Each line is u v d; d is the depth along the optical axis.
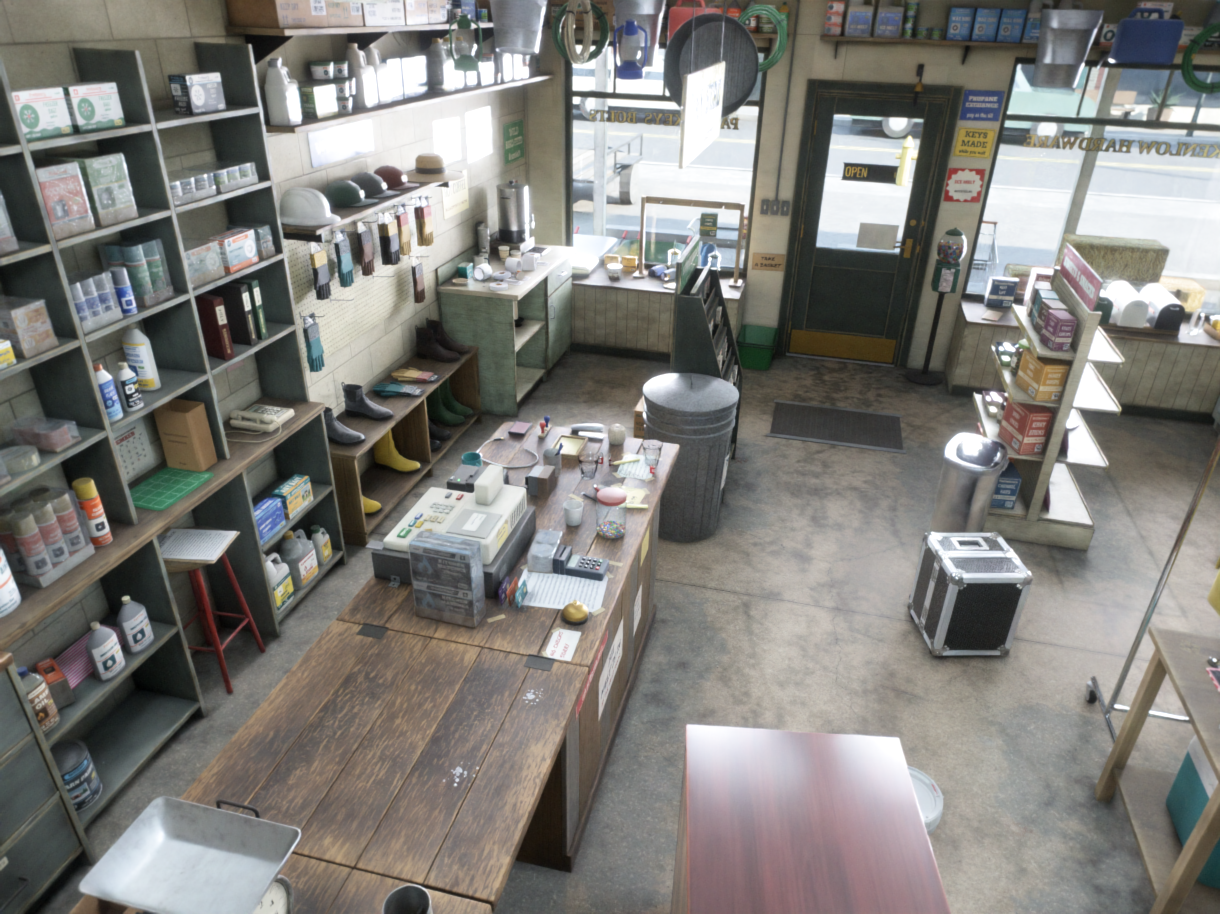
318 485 4.178
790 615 4.154
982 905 2.829
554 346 6.622
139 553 3.087
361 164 4.591
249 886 1.471
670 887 2.855
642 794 3.188
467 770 2.069
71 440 2.749
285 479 4.221
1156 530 4.942
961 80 6.035
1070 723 3.570
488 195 6.357
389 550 2.700
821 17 6.057
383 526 4.750
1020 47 5.862
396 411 4.762
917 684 3.752
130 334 3.033
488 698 2.284
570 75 6.732
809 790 2.082
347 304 4.604
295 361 3.888
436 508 2.862
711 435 4.346
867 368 7.059
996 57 5.922
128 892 1.455
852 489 5.266
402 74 4.678
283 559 4.006
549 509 3.143
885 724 3.536
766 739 2.223
